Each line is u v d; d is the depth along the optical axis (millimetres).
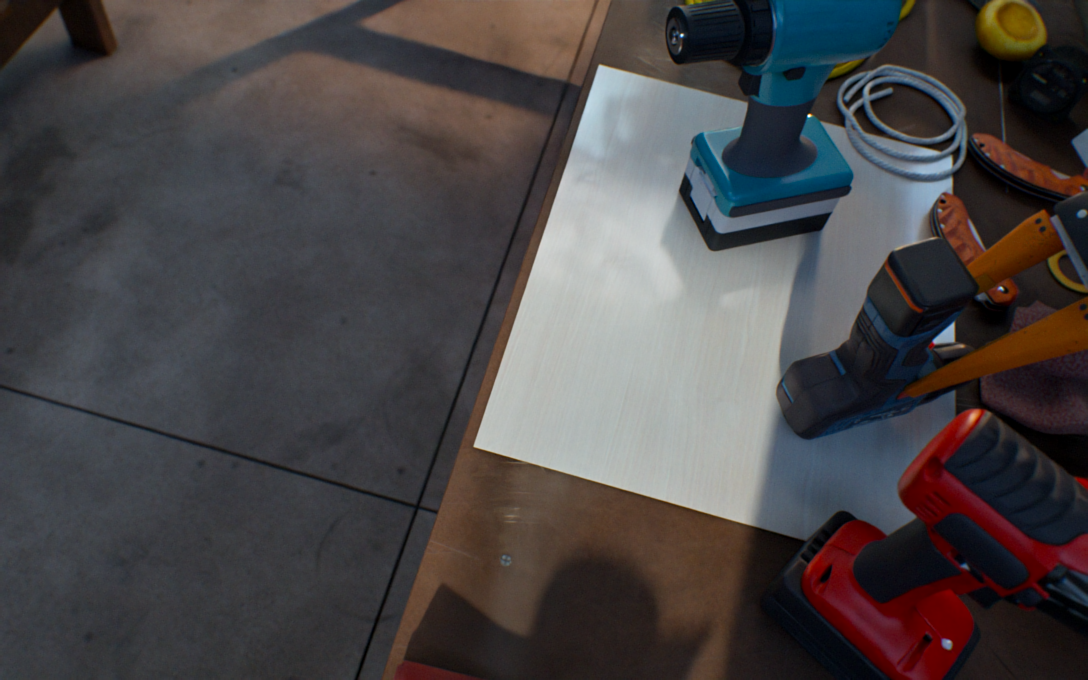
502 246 1778
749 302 745
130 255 1677
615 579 606
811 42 603
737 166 726
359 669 1332
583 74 2081
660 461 656
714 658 584
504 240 1787
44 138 1811
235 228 1736
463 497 628
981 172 863
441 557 603
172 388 1535
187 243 1705
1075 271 804
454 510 622
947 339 745
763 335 728
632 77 884
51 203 1724
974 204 838
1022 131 902
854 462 672
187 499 1431
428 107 1970
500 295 1712
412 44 2078
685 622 595
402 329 1648
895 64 940
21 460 1439
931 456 427
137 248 1687
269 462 1480
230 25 2051
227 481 1454
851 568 542
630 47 912
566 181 799
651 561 616
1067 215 590
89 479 1433
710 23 585
